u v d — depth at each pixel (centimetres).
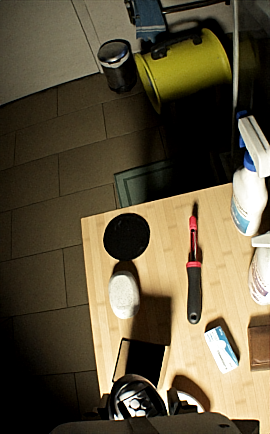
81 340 142.1
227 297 60.4
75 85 213.9
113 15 174.8
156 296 63.5
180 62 150.3
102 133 189.5
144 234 68.8
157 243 68.1
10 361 144.1
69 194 176.3
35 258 164.5
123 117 191.4
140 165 174.2
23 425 129.3
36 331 148.0
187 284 63.2
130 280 63.2
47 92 217.5
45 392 134.7
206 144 171.1
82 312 147.5
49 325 148.0
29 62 195.3
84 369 136.2
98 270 68.3
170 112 179.5
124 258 67.5
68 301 151.2
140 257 67.6
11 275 163.4
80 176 179.7
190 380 55.5
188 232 67.6
